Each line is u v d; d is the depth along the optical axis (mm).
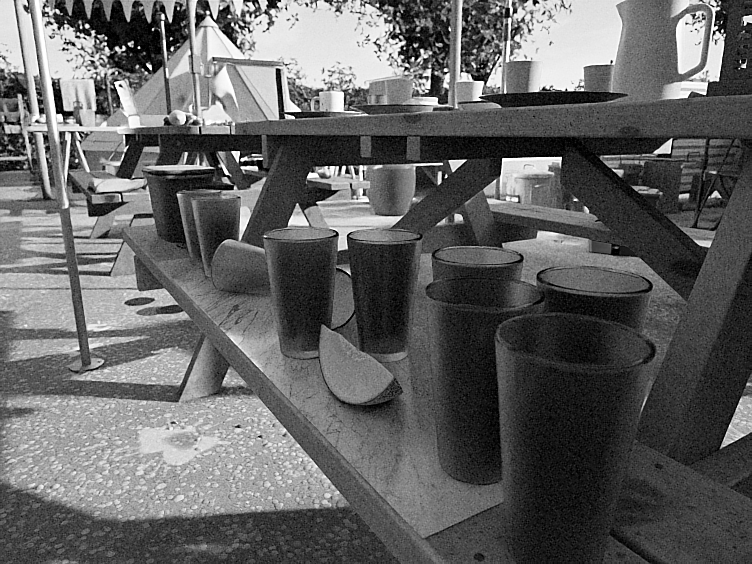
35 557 948
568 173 1076
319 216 3353
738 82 666
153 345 1897
